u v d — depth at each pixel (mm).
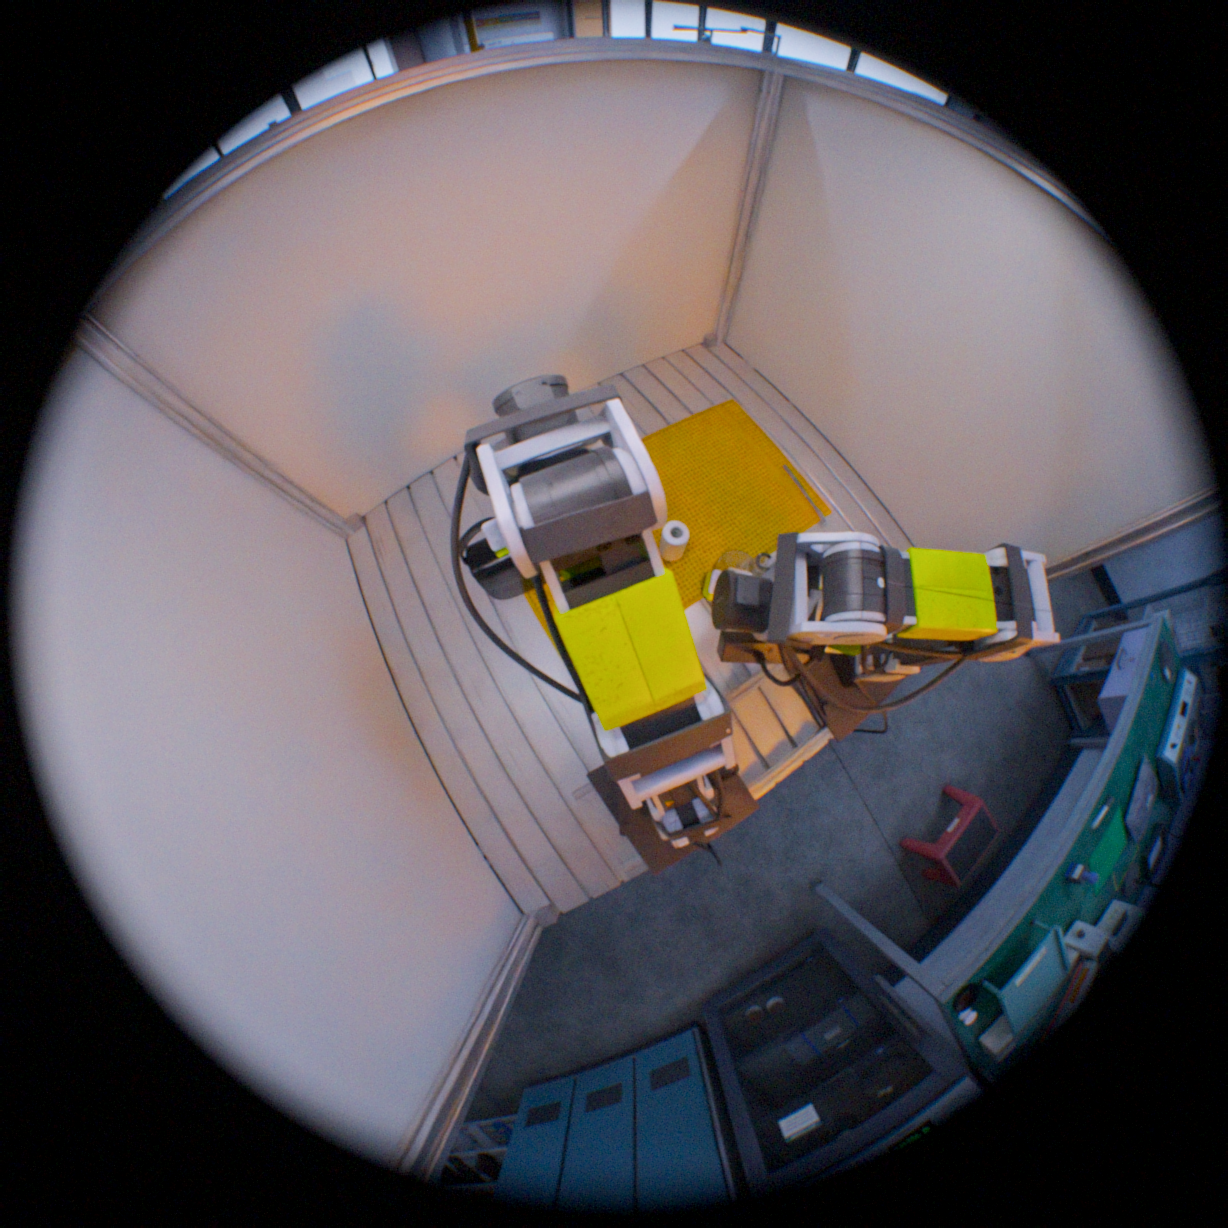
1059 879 470
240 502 393
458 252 383
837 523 688
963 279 297
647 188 406
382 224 291
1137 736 541
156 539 228
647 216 457
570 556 182
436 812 507
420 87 155
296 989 147
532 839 549
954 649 304
